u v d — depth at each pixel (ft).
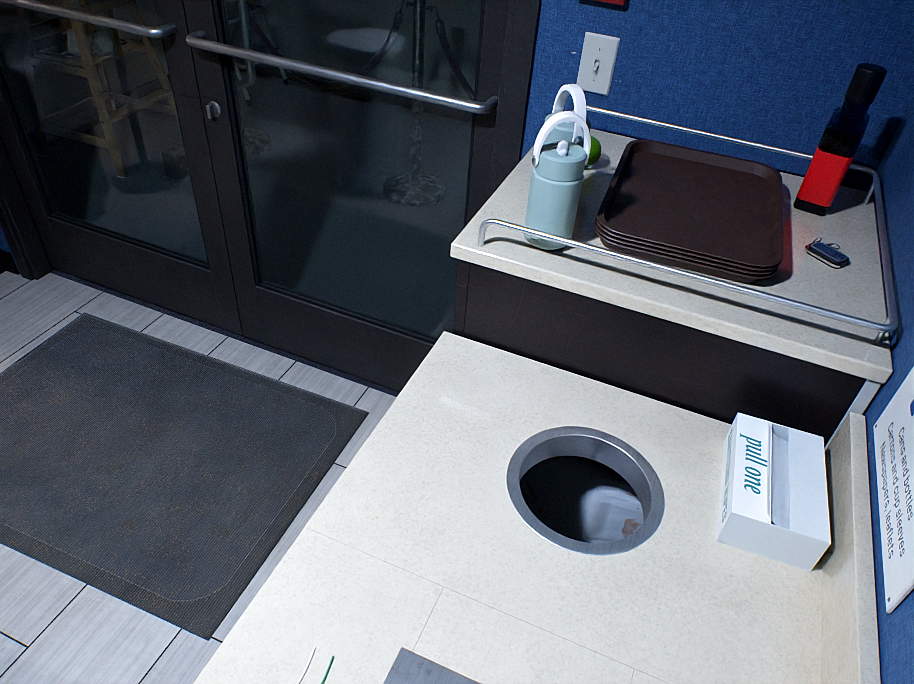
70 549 5.914
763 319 3.030
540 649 2.393
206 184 6.922
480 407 3.269
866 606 2.282
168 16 5.918
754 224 3.522
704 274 3.273
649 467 3.052
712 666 2.390
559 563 2.657
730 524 2.702
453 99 5.084
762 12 3.979
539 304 3.355
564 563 2.659
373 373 7.616
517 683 2.299
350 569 2.576
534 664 2.352
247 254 7.290
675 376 3.287
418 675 2.281
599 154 3.967
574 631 2.452
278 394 7.492
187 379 7.570
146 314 8.399
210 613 5.568
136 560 5.878
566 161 3.010
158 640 5.396
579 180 3.107
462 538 2.712
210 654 5.342
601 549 2.712
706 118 4.439
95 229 8.123
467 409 3.253
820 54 3.988
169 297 8.283
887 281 3.044
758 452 2.907
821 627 2.530
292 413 7.294
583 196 3.787
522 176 3.920
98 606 5.571
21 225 8.313
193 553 5.966
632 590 2.591
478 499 2.861
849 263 3.442
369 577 2.556
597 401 3.355
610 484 3.630
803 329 2.994
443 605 2.492
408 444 3.062
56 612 5.510
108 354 7.784
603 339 3.327
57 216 8.279
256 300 7.675
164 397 7.340
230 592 5.717
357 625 2.413
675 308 3.052
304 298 7.390
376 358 7.450
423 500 2.838
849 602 2.347
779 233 3.347
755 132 4.373
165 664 5.261
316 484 6.614
